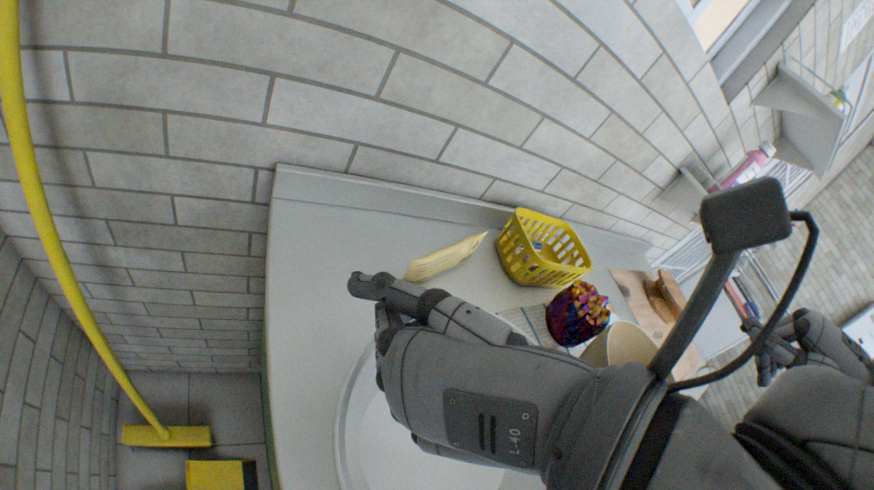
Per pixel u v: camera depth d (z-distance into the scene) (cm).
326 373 28.4
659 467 6.2
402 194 44.6
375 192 42.9
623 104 41.8
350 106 32.9
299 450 22.8
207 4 19.2
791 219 5.5
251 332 70.4
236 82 26.2
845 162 118.9
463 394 11.8
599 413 8.1
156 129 26.3
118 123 23.6
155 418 53.9
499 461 11.4
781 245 185.6
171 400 75.1
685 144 54.1
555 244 60.9
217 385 86.2
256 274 52.6
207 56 23.0
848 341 12.3
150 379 74.8
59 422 34.0
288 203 39.0
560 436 8.7
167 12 18.1
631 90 39.7
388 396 14.6
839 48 33.6
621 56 34.4
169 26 19.1
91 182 26.9
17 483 17.3
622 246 84.9
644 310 70.5
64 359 40.3
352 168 40.3
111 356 36.2
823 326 14.2
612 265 76.5
